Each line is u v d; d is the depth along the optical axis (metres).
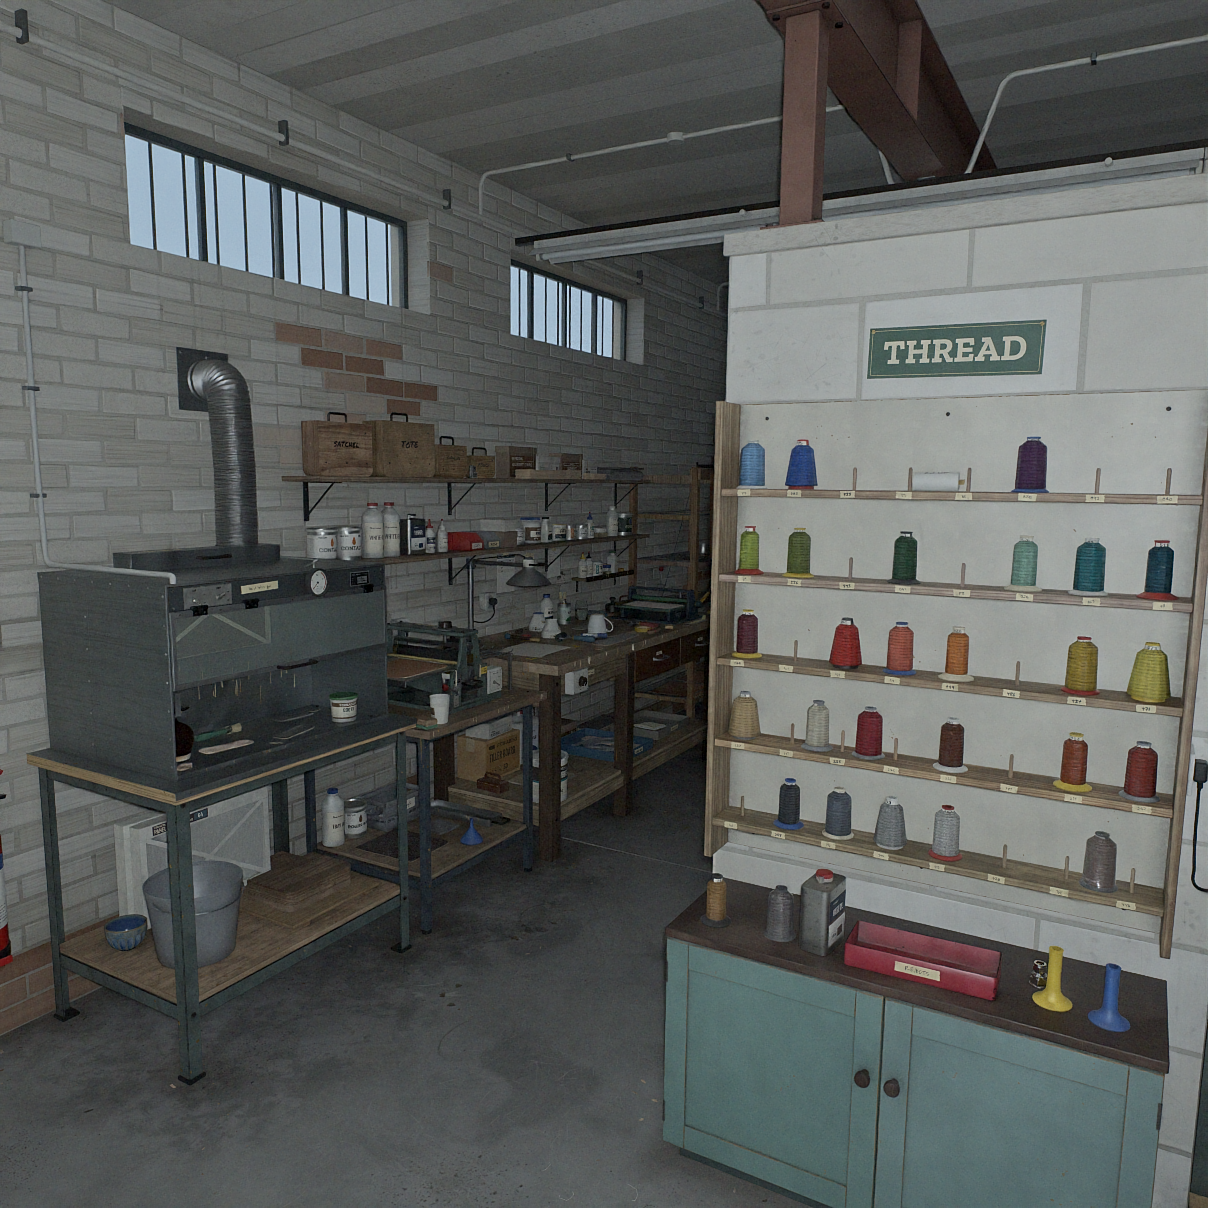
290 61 3.164
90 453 2.838
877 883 2.252
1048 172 3.111
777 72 3.210
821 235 2.134
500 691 3.731
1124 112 3.522
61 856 2.854
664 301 5.998
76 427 2.793
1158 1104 1.691
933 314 2.046
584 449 5.291
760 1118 2.105
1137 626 1.904
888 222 2.059
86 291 2.789
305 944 2.866
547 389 4.927
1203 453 1.815
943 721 2.115
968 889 2.129
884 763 2.093
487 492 4.551
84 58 2.700
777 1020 2.057
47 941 2.840
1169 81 3.250
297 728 2.994
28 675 2.728
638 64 3.157
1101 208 1.858
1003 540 2.011
